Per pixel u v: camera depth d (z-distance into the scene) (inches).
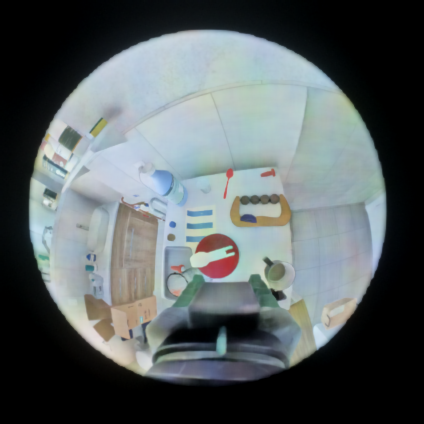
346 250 29.87
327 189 27.27
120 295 31.27
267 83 8.06
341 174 19.34
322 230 37.87
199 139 17.44
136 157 20.49
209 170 25.08
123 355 24.67
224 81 8.88
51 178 20.36
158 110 12.14
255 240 17.08
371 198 24.04
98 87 6.25
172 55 5.56
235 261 9.43
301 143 15.32
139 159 21.12
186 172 25.84
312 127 11.77
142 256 48.38
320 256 35.00
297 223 43.20
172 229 22.31
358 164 13.84
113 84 6.90
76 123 9.52
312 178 23.78
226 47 4.81
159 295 51.80
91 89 5.94
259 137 16.15
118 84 7.19
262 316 2.04
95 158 18.59
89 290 29.78
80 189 30.53
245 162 22.09
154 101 10.93
